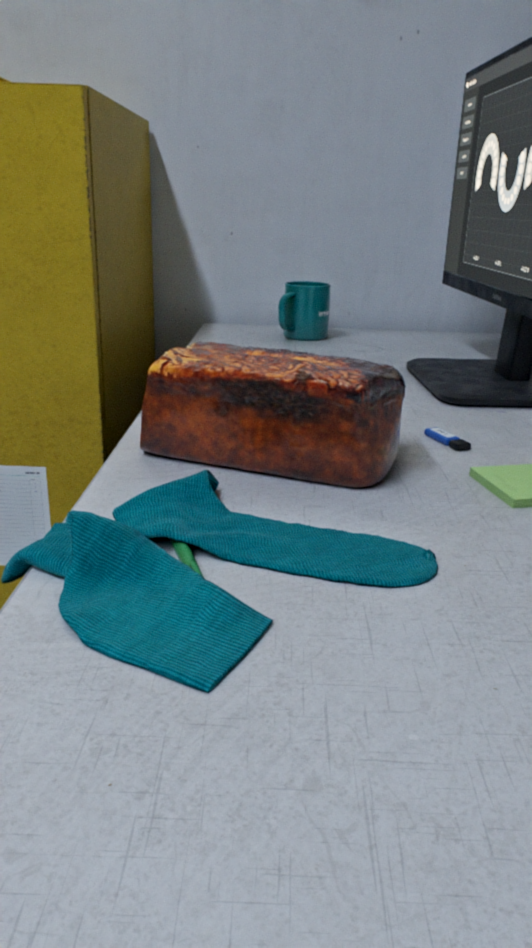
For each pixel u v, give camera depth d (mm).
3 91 885
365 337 1303
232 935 234
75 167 914
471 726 333
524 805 289
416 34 1244
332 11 1234
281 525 524
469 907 246
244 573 463
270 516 548
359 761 309
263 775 300
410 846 269
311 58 1260
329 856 264
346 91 1277
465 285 1061
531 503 579
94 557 437
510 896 251
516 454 705
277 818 279
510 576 470
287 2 1231
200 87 1281
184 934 234
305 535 510
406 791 294
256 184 1336
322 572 459
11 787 290
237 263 1388
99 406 1046
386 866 261
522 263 850
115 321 1091
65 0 1237
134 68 1272
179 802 285
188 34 1251
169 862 259
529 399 865
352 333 1339
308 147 1311
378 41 1249
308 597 437
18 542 1108
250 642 384
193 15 1241
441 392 882
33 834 269
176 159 1324
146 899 245
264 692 351
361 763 308
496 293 935
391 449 613
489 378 952
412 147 1307
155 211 1357
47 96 886
